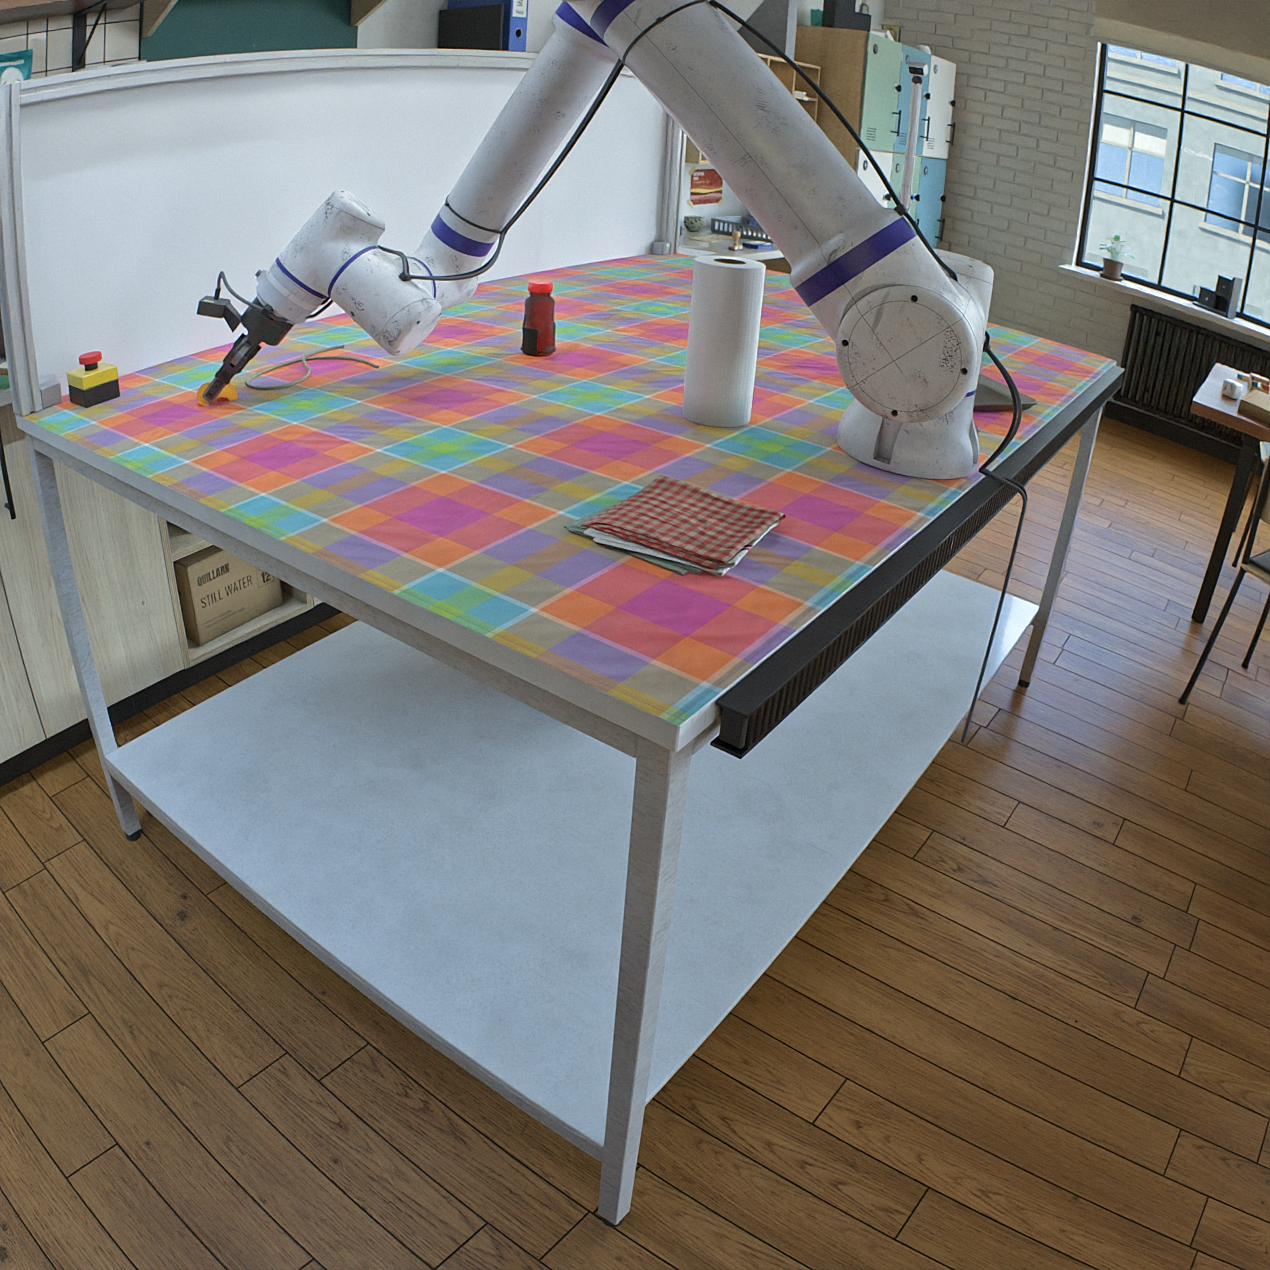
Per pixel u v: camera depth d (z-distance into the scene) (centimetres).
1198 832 204.6
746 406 134.0
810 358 171.4
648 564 97.7
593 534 101.7
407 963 139.8
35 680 189.0
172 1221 118.6
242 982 160.2
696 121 98.3
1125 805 213.0
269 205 162.7
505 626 86.4
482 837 164.0
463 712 193.6
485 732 188.5
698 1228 127.2
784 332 187.8
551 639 85.0
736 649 85.2
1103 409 488.0
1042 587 306.5
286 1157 131.8
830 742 191.3
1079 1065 151.2
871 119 396.2
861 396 104.6
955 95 465.9
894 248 97.8
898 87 401.0
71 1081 136.3
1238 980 165.2
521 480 114.4
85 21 175.9
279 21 219.4
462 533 101.7
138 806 196.0
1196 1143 134.0
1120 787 218.8
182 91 136.3
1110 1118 140.8
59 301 136.5
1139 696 253.8
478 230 131.9
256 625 238.2
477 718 192.2
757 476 119.5
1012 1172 133.6
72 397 139.8
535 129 120.4
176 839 188.9
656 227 260.6
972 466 126.2
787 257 105.1
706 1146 139.8
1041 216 469.8
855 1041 157.7
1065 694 252.6
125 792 181.2
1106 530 354.0
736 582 95.6
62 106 119.7
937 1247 123.1
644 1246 124.4
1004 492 128.0
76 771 203.6
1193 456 457.7
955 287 105.6
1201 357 440.4
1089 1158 134.4
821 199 97.6
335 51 152.9
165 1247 114.5
